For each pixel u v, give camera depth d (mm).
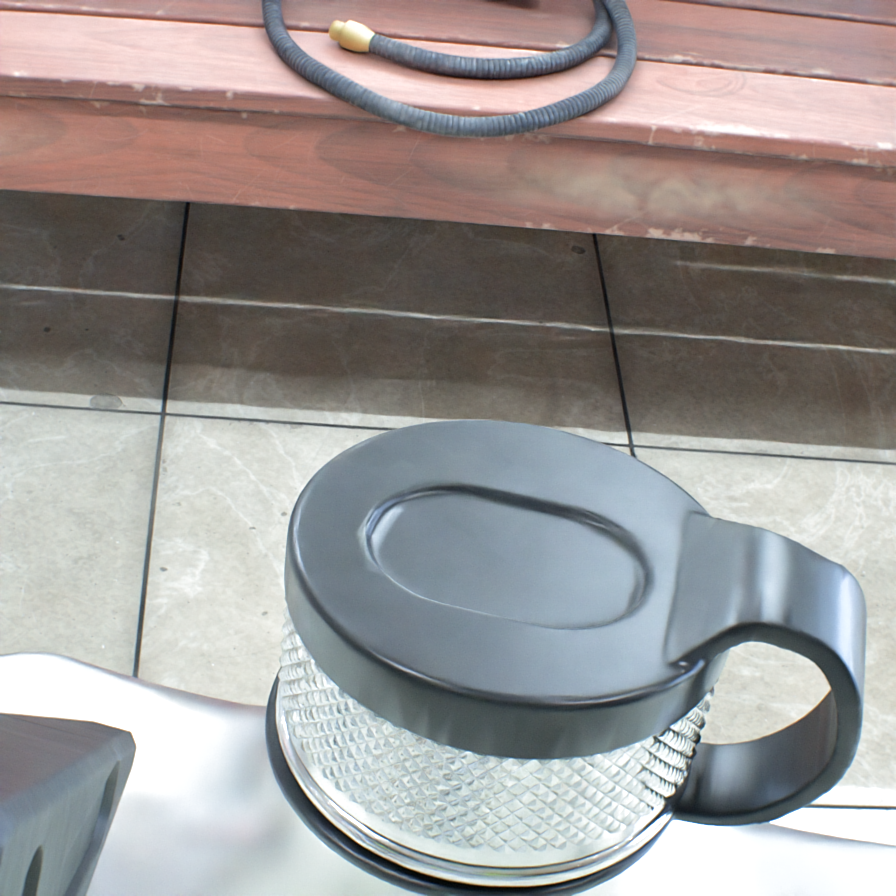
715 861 194
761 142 1425
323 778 171
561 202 1459
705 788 182
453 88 1419
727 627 162
